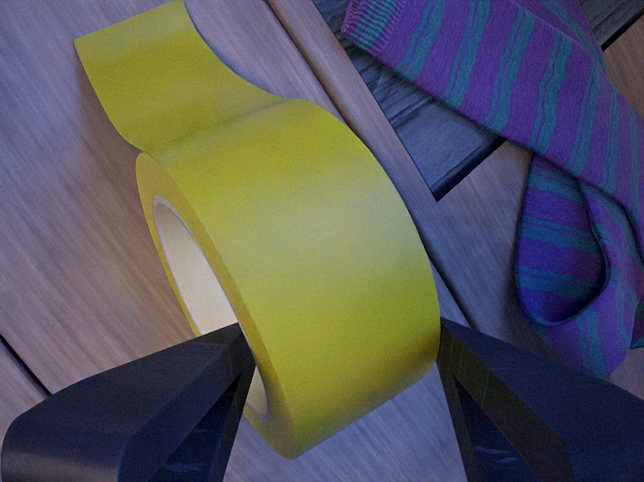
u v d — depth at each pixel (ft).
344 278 0.383
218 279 0.393
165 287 0.624
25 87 0.543
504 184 0.839
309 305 0.372
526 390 0.293
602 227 0.844
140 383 0.304
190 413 0.315
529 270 0.840
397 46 0.710
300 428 0.397
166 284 0.624
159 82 0.563
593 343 0.823
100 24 0.574
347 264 0.385
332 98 0.716
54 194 0.565
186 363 0.343
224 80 0.561
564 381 0.301
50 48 0.551
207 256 0.391
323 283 0.377
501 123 0.794
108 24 0.578
